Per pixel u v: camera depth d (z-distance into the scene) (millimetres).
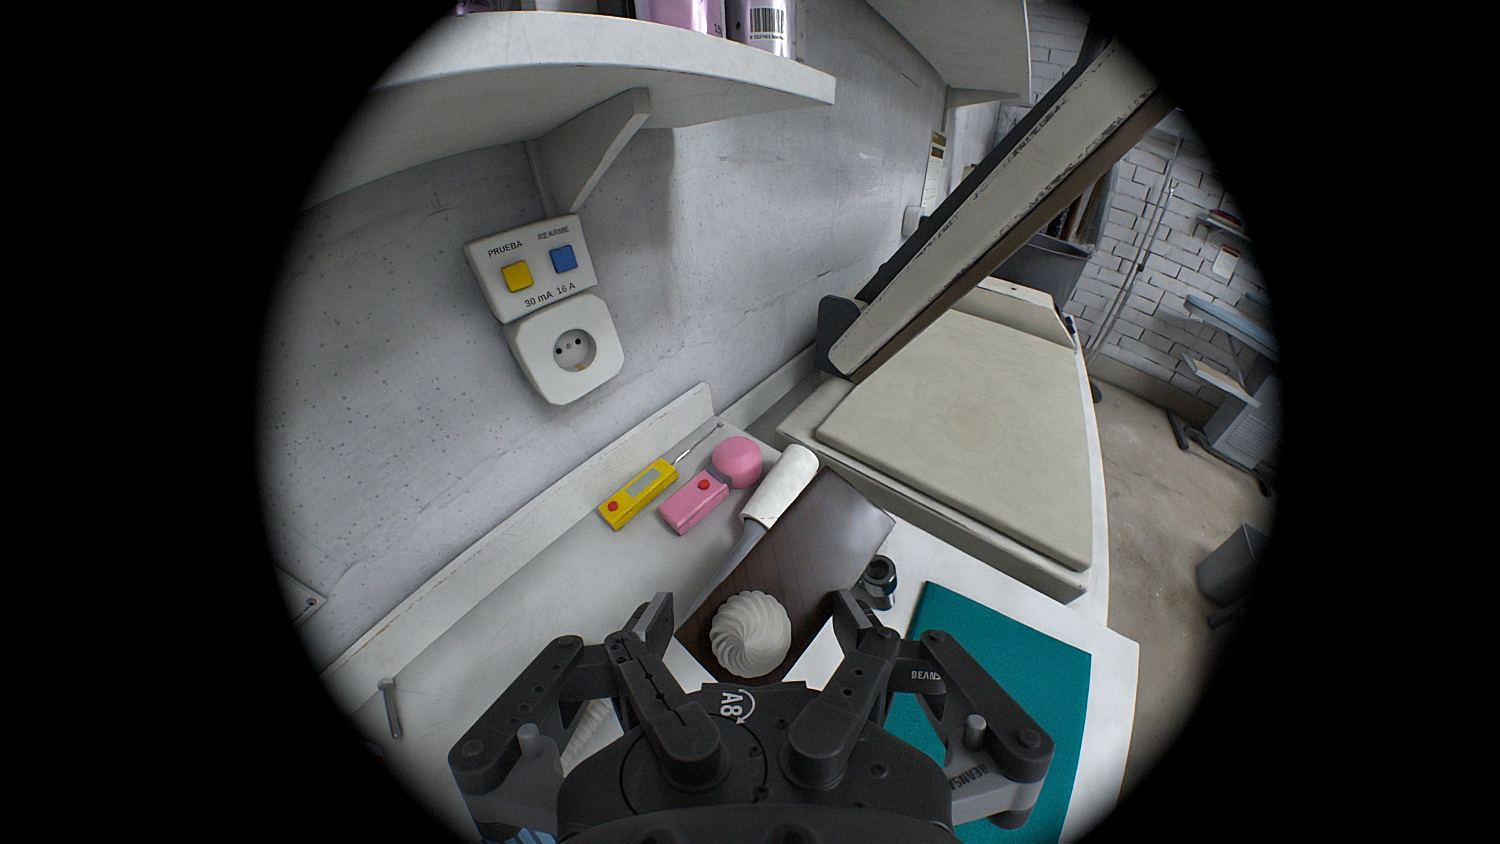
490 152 164
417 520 212
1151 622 829
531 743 51
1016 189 169
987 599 270
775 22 129
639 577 303
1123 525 1169
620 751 53
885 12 360
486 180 171
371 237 128
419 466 204
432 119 73
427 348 185
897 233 856
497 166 172
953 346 611
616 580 300
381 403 168
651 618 114
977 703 63
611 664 85
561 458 321
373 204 121
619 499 349
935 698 87
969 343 621
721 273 402
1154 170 1176
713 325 429
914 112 642
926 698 88
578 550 323
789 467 342
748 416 570
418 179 137
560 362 257
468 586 255
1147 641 784
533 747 51
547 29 61
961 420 445
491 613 263
